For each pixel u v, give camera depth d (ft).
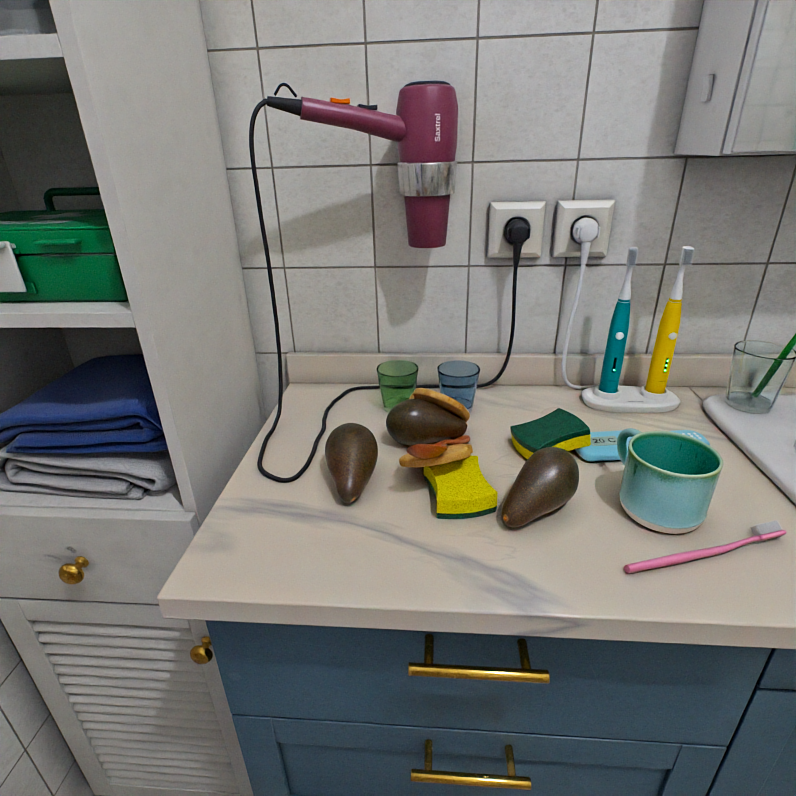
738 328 2.702
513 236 2.441
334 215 2.606
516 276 2.544
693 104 2.182
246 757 2.173
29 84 2.070
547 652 1.735
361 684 1.891
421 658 1.799
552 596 1.545
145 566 2.364
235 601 1.564
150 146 1.874
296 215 2.620
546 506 1.784
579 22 2.173
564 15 2.166
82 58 1.515
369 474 2.009
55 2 1.457
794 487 1.907
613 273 2.626
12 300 2.031
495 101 2.326
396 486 2.064
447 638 1.743
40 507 2.339
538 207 2.461
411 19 2.213
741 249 2.525
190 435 2.204
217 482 2.483
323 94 2.367
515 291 2.578
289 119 2.425
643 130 2.331
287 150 2.486
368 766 2.178
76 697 2.911
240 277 2.743
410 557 1.707
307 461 2.212
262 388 3.092
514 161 2.432
